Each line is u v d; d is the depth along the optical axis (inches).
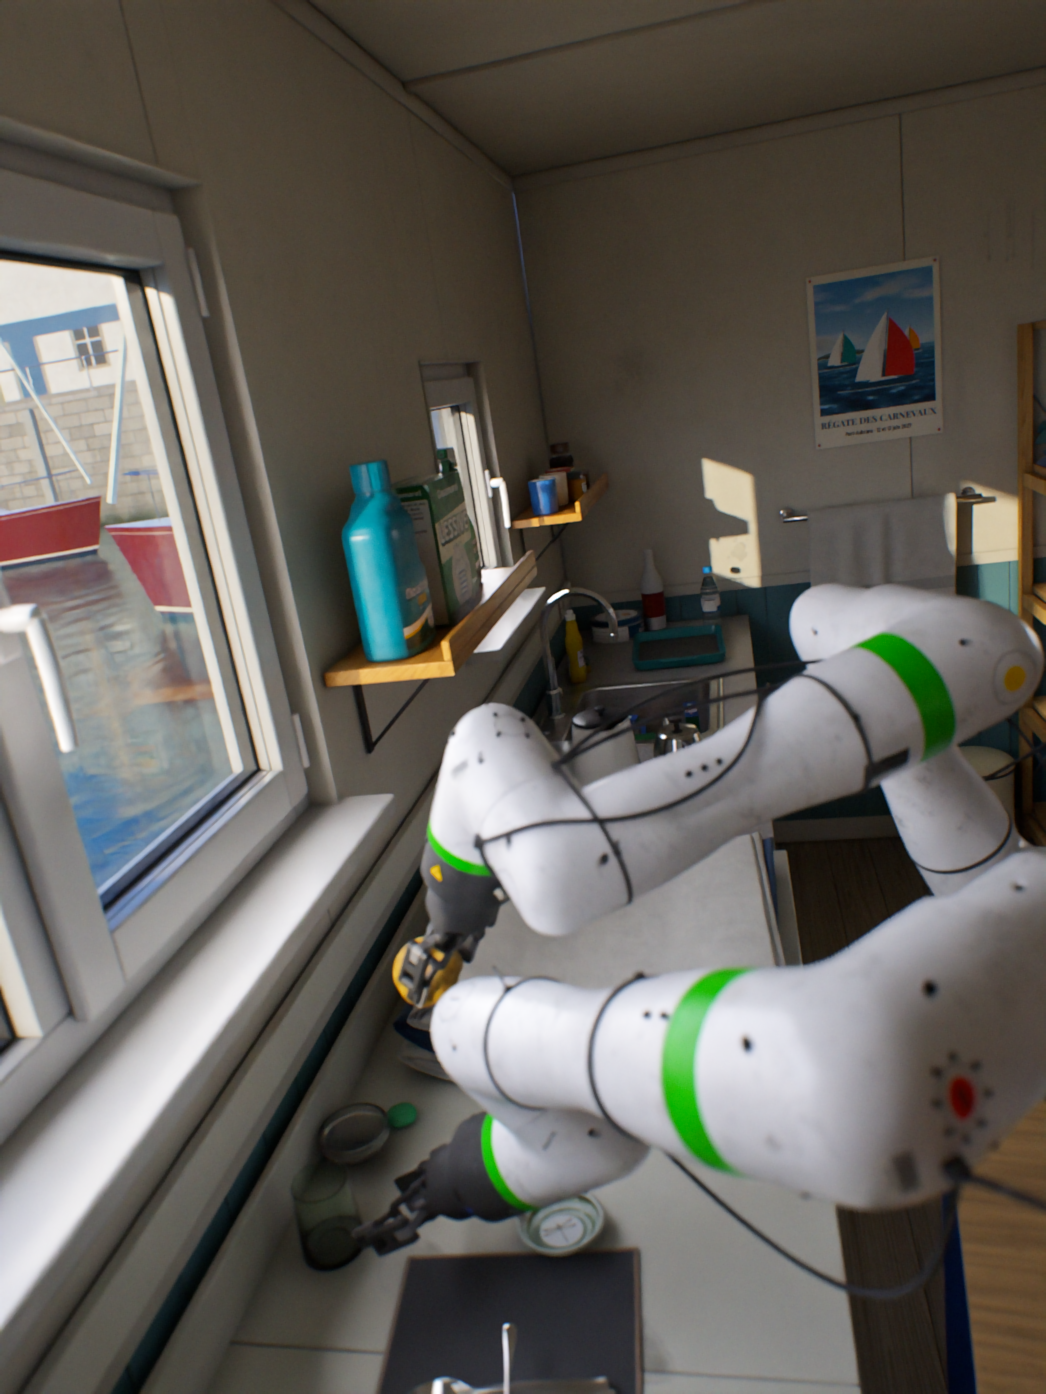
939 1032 20.25
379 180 77.34
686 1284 40.45
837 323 128.01
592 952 61.41
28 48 37.72
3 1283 28.34
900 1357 73.36
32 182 38.39
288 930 45.50
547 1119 34.65
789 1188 21.84
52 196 39.49
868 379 129.39
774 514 137.10
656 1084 24.15
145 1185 38.83
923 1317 76.03
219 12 53.33
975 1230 39.46
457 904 38.66
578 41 81.51
